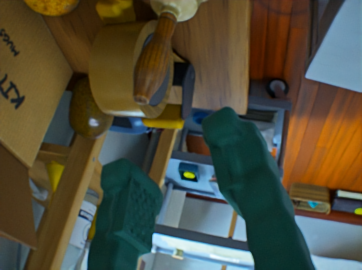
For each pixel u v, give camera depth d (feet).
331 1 1.242
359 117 5.720
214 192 5.414
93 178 2.314
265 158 0.480
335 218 8.546
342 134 6.268
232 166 0.488
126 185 0.580
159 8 1.118
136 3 1.391
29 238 1.427
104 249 0.519
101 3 1.228
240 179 0.470
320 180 8.060
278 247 0.380
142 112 1.260
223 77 1.676
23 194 1.516
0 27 1.325
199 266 8.469
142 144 6.597
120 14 1.248
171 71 1.466
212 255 5.137
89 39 1.651
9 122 1.472
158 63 0.980
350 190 8.153
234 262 5.264
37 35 1.558
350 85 1.396
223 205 9.104
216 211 9.054
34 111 1.631
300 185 8.380
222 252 4.819
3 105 1.420
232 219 7.836
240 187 0.460
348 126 6.015
